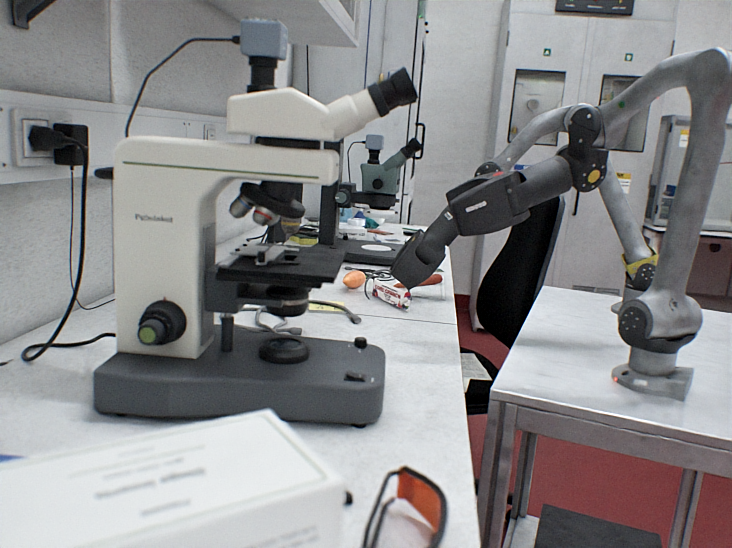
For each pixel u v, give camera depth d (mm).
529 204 1012
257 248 840
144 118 1247
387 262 1802
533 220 1757
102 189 1253
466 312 4183
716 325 1297
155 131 1301
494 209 988
